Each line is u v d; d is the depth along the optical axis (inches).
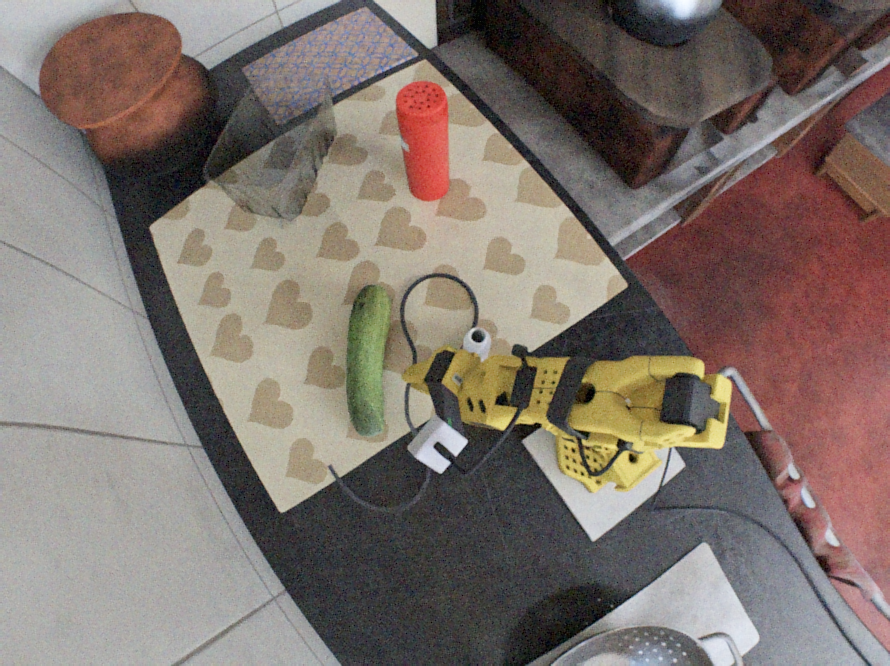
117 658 8.65
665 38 27.66
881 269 60.10
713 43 29.12
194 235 23.50
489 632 18.93
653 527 20.02
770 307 58.26
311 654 16.91
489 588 19.46
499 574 19.61
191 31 23.50
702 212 61.61
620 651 18.22
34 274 13.52
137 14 19.32
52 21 19.41
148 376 19.16
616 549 19.81
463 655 18.64
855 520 50.80
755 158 62.86
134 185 24.53
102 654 8.43
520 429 21.16
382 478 20.64
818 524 19.95
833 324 57.74
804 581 19.01
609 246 23.28
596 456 18.69
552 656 18.44
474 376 16.87
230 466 20.66
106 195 23.71
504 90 37.07
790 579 19.06
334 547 19.86
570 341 22.11
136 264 23.19
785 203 62.54
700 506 20.19
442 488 20.54
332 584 19.44
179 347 22.03
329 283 22.74
